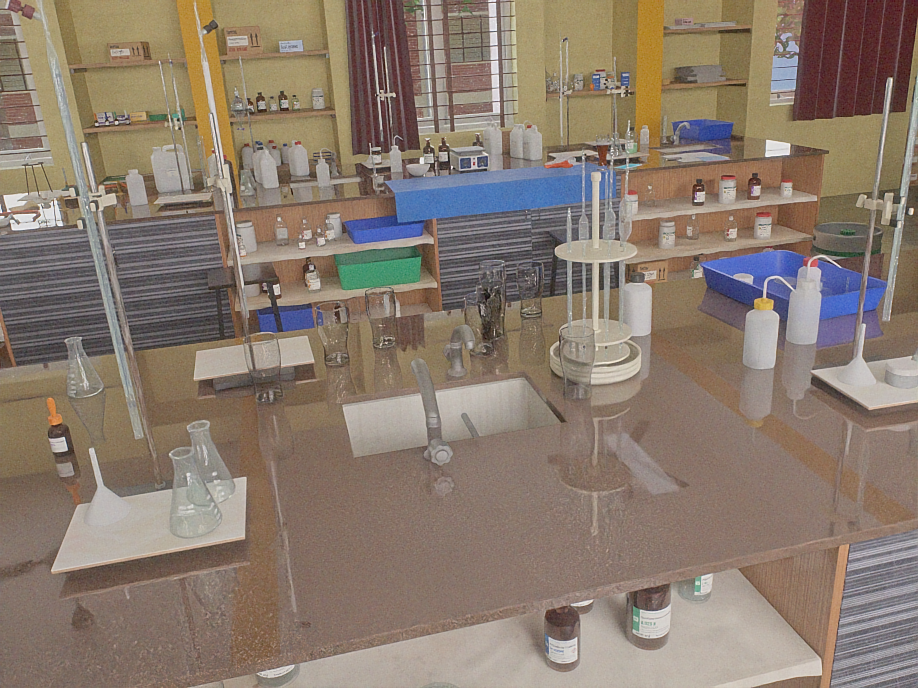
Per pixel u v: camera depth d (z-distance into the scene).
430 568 1.248
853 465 1.466
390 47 6.377
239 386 1.975
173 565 1.292
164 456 1.649
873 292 2.196
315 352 2.168
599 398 1.795
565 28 7.356
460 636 1.482
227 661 1.081
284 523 1.390
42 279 4.157
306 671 1.420
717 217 5.469
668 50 7.666
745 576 1.601
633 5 6.980
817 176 5.111
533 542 1.297
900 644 1.414
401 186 4.632
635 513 1.359
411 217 4.506
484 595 1.180
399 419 1.935
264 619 1.157
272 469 1.572
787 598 1.463
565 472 1.499
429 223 4.681
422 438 1.968
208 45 6.187
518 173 4.842
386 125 6.576
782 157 4.961
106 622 1.170
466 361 2.047
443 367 2.017
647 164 4.899
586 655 1.418
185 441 1.708
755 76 7.387
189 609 1.187
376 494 1.463
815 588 1.373
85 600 1.221
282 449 1.649
